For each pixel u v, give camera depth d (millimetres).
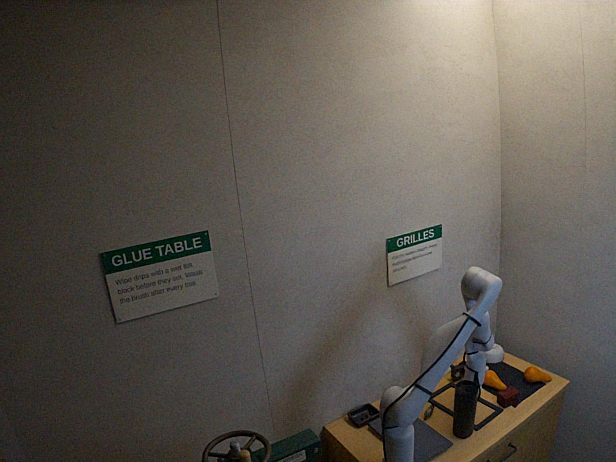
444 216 1607
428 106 1469
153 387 1142
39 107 871
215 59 1068
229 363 1254
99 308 1031
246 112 1141
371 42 1301
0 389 914
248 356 1283
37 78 854
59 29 854
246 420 1322
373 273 1475
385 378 1609
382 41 1321
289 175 1244
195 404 1219
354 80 1295
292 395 1396
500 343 1931
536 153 1571
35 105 865
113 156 986
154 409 1154
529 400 1459
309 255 1329
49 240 939
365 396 1573
